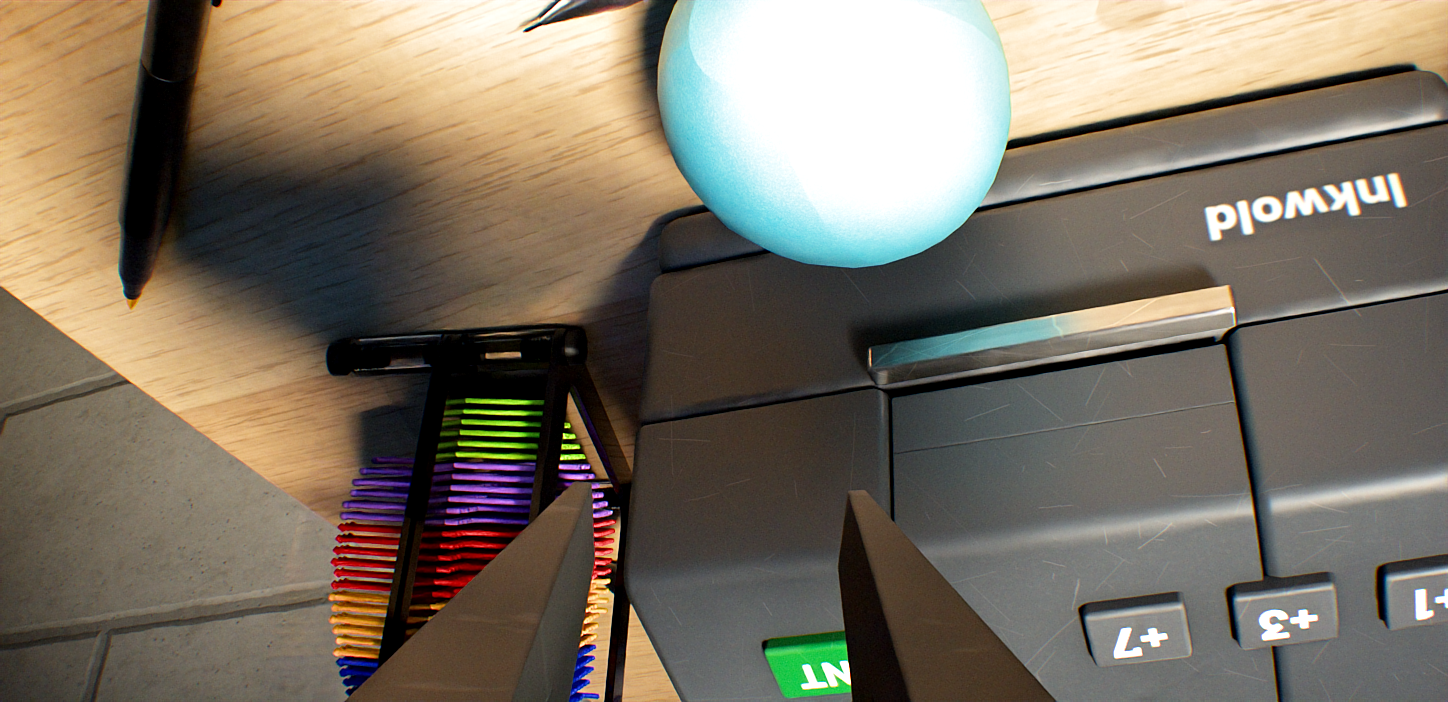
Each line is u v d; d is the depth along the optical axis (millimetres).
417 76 285
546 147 301
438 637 103
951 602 109
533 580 110
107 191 320
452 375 349
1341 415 225
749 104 211
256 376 386
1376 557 225
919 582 111
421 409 397
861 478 254
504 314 355
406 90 288
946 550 242
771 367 276
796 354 275
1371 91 258
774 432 267
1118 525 232
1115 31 264
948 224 236
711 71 213
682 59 218
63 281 352
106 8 270
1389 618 228
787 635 260
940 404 256
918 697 99
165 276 348
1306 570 229
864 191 216
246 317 362
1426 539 221
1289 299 241
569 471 423
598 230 325
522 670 101
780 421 268
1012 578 242
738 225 232
